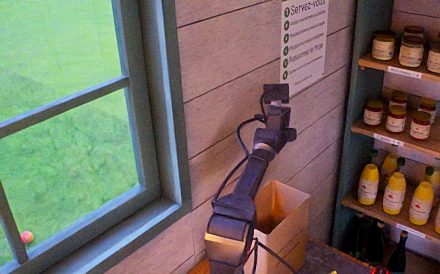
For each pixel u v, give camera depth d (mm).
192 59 1043
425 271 2149
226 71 1159
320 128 1737
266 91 1093
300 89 1511
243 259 801
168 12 922
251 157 945
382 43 1629
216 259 809
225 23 1097
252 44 1213
